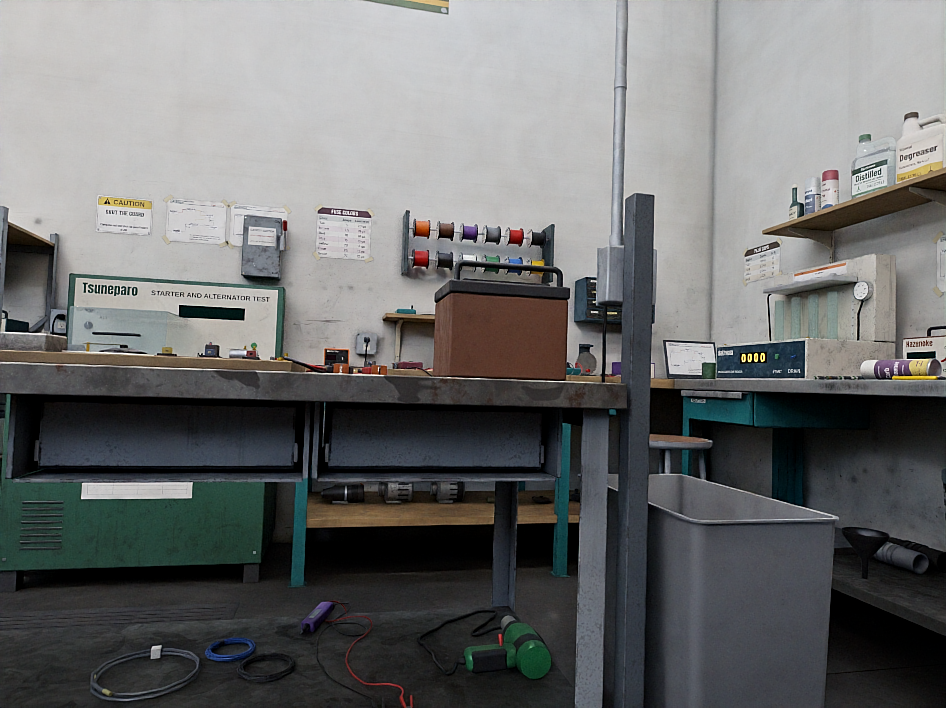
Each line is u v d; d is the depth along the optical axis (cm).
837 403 241.3
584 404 103.8
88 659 124.1
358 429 109.2
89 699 109.0
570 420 124.9
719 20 378.5
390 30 336.5
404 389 97.2
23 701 107.6
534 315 114.4
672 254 370.2
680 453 367.2
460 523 266.8
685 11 377.4
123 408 100.9
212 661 125.0
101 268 301.0
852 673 189.0
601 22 364.6
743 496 130.7
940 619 162.3
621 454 110.2
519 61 352.4
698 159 376.1
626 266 111.3
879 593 182.0
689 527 101.8
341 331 325.6
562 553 275.9
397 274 333.1
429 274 337.0
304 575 265.1
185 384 90.1
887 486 251.5
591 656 106.7
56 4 300.3
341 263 326.7
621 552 108.7
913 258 244.3
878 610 245.3
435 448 112.1
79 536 239.1
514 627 130.4
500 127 348.7
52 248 294.9
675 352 354.7
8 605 220.8
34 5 298.2
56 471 101.9
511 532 162.0
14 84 295.2
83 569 263.4
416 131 337.9
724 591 101.2
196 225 311.1
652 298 113.9
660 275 368.0
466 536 336.9
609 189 362.4
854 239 272.6
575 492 313.6
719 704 100.9
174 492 247.1
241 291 302.5
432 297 336.9
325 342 323.6
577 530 351.3
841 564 211.8
